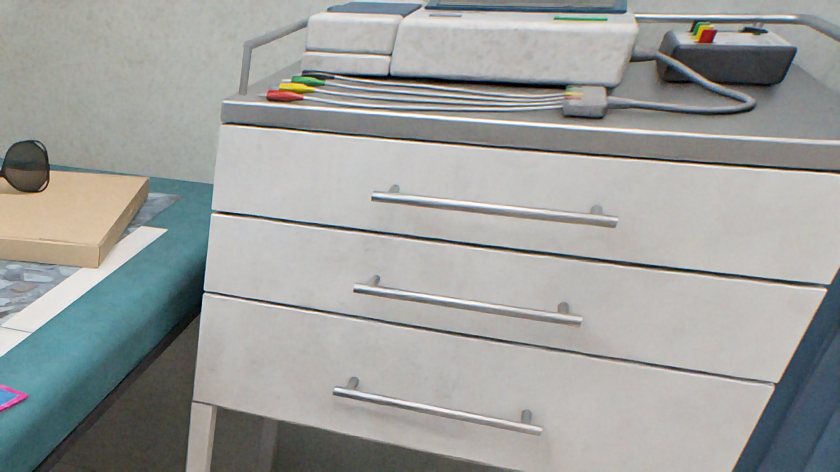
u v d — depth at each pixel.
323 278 0.881
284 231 0.876
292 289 0.901
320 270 0.879
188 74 1.322
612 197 0.744
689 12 1.048
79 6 1.345
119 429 1.696
